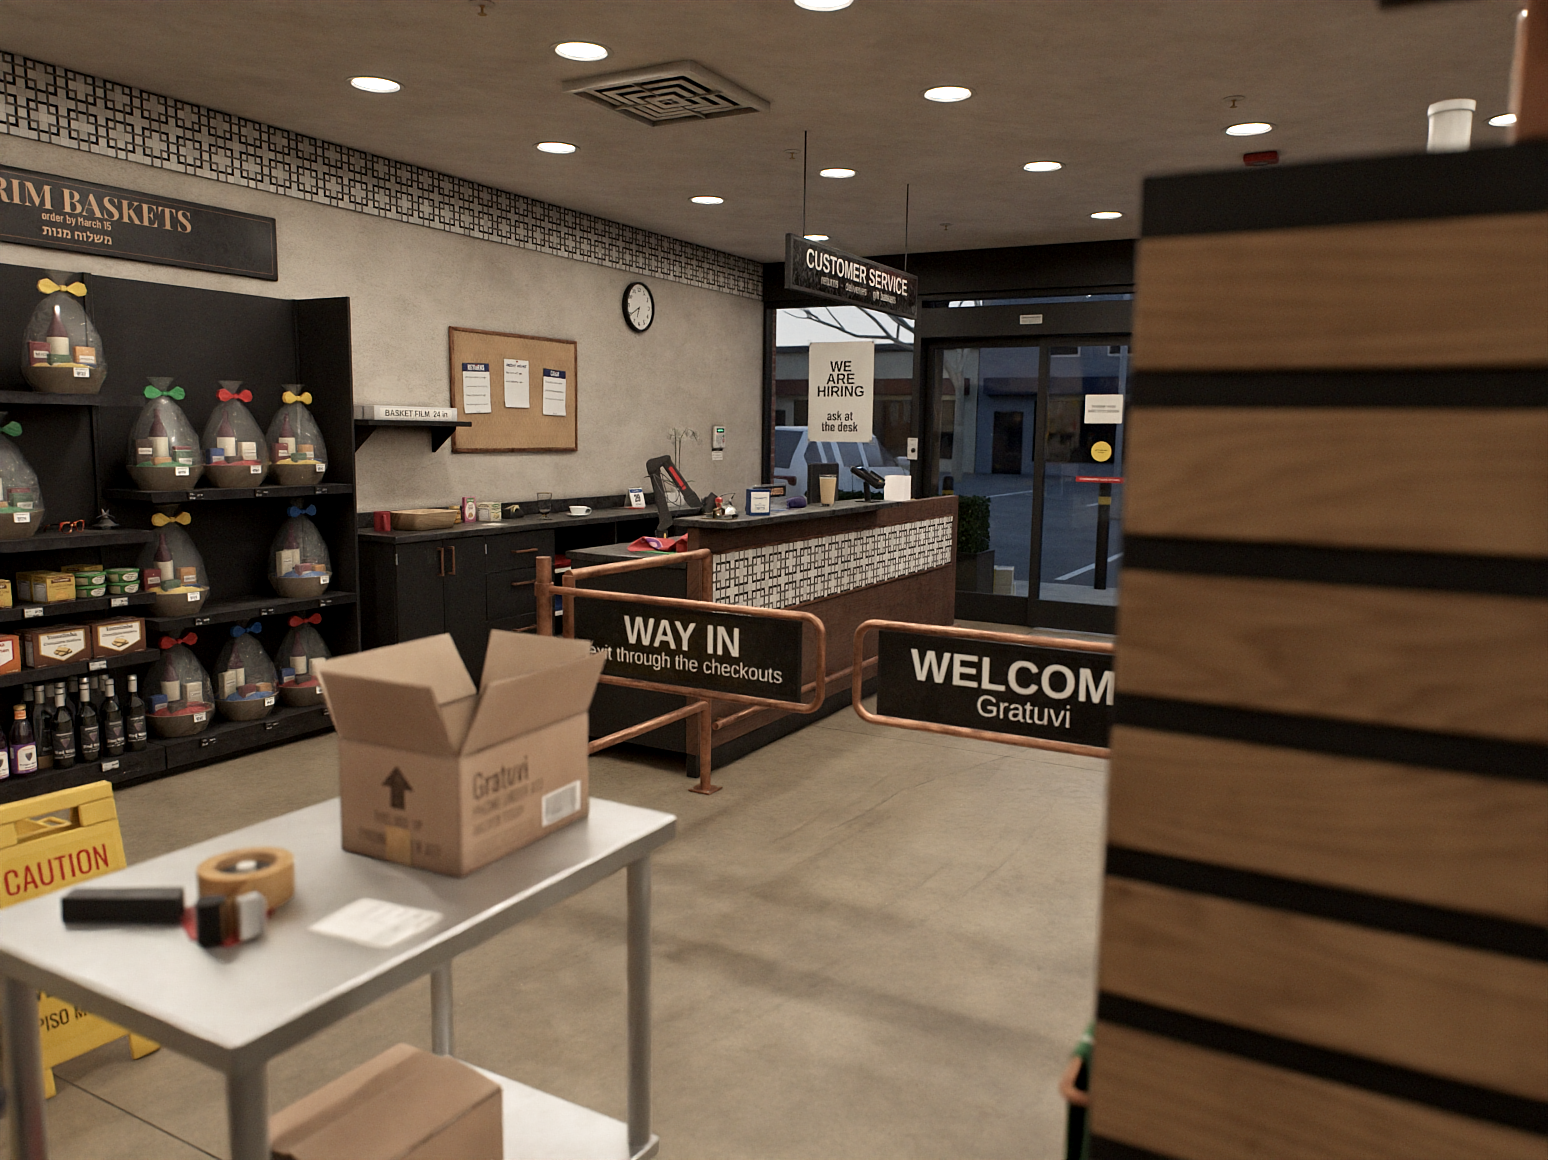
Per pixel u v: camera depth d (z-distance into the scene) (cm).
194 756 458.0
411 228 586.8
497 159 566.8
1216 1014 86.9
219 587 500.1
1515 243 72.5
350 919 141.6
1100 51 393.4
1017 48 391.8
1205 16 359.2
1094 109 463.3
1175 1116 89.3
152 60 420.1
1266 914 84.4
